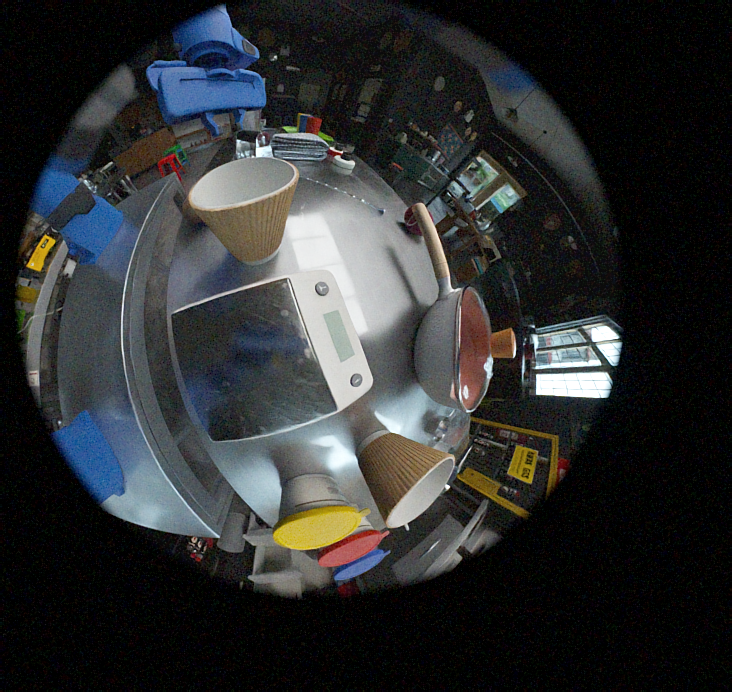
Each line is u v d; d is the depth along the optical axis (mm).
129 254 102
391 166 1563
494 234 2103
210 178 85
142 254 133
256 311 129
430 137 1458
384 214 283
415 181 2800
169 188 183
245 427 87
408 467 52
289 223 211
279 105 2016
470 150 1413
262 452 99
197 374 93
